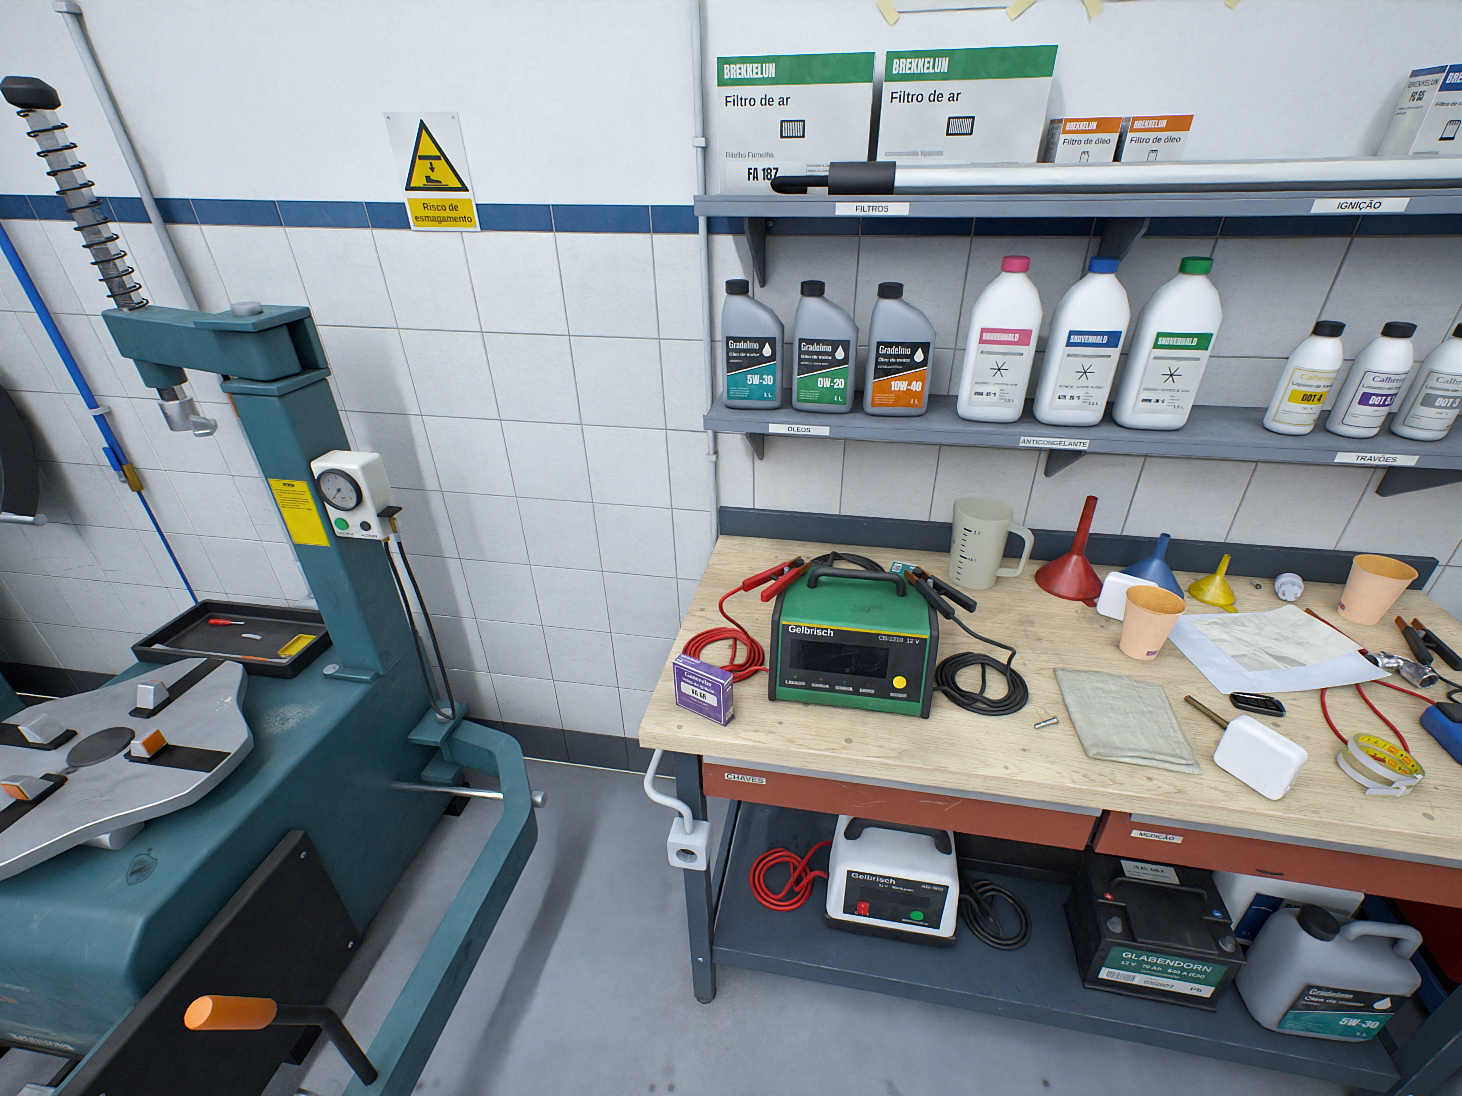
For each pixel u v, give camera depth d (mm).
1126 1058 1457
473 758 1772
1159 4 1023
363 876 1612
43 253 1558
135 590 2085
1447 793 956
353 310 1495
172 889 1154
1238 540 1412
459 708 1810
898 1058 1456
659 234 1306
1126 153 1041
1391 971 1197
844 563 1486
